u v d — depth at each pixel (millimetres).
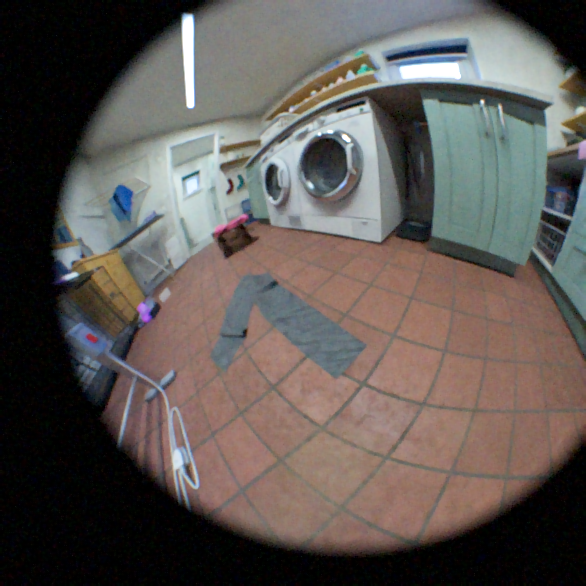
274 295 486
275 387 198
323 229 944
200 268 768
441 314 349
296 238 964
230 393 132
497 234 349
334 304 442
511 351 127
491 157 209
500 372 104
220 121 623
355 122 445
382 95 300
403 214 1036
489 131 129
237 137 1136
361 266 608
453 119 216
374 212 680
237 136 1122
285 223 1181
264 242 994
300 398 185
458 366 194
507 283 350
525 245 243
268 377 219
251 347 289
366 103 344
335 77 437
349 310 417
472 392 112
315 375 244
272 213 1242
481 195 339
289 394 189
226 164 1219
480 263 513
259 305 420
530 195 143
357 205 712
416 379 207
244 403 125
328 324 375
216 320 349
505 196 249
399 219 964
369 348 304
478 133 185
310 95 726
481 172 286
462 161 319
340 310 420
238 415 85
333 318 395
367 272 569
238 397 133
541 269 242
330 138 528
